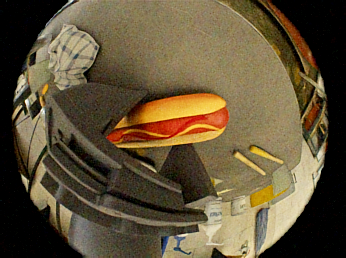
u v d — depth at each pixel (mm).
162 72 83
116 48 69
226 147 132
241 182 230
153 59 76
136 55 74
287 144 107
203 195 53
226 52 61
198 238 301
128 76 88
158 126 83
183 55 71
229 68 69
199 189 59
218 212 307
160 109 76
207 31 53
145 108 81
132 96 55
